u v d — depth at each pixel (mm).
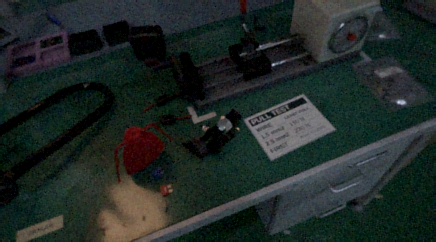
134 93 685
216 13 867
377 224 1225
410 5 795
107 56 777
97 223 499
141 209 509
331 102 627
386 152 687
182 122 622
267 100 643
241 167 546
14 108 682
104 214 508
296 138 575
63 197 533
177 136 600
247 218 1279
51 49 795
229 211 510
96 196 530
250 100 646
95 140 608
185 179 539
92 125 634
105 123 635
